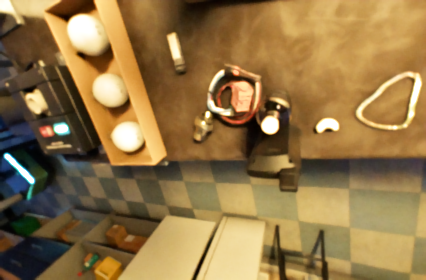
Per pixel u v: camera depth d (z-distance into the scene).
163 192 1.793
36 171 2.294
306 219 1.312
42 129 0.397
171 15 0.279
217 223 1.669
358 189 1.106
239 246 1.300
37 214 3.280
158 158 0.365
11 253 1.960
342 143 0.256
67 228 2.423
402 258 1.162
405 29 0.195
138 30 0.309
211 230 1.456
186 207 1.747
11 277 1.651
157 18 0.289
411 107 0.213
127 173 1.897
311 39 0.226
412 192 1.010
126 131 0.335
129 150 0.349
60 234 2.343
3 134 2.609
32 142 1.337
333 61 0.226
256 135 0.299
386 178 1.030
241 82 0.249
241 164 1.346
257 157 0.192
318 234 1.320
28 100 0.387
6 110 1.649
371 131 0.238
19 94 0.398
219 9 0.252
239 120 0.287
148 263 1.309
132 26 0.310
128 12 0.303
